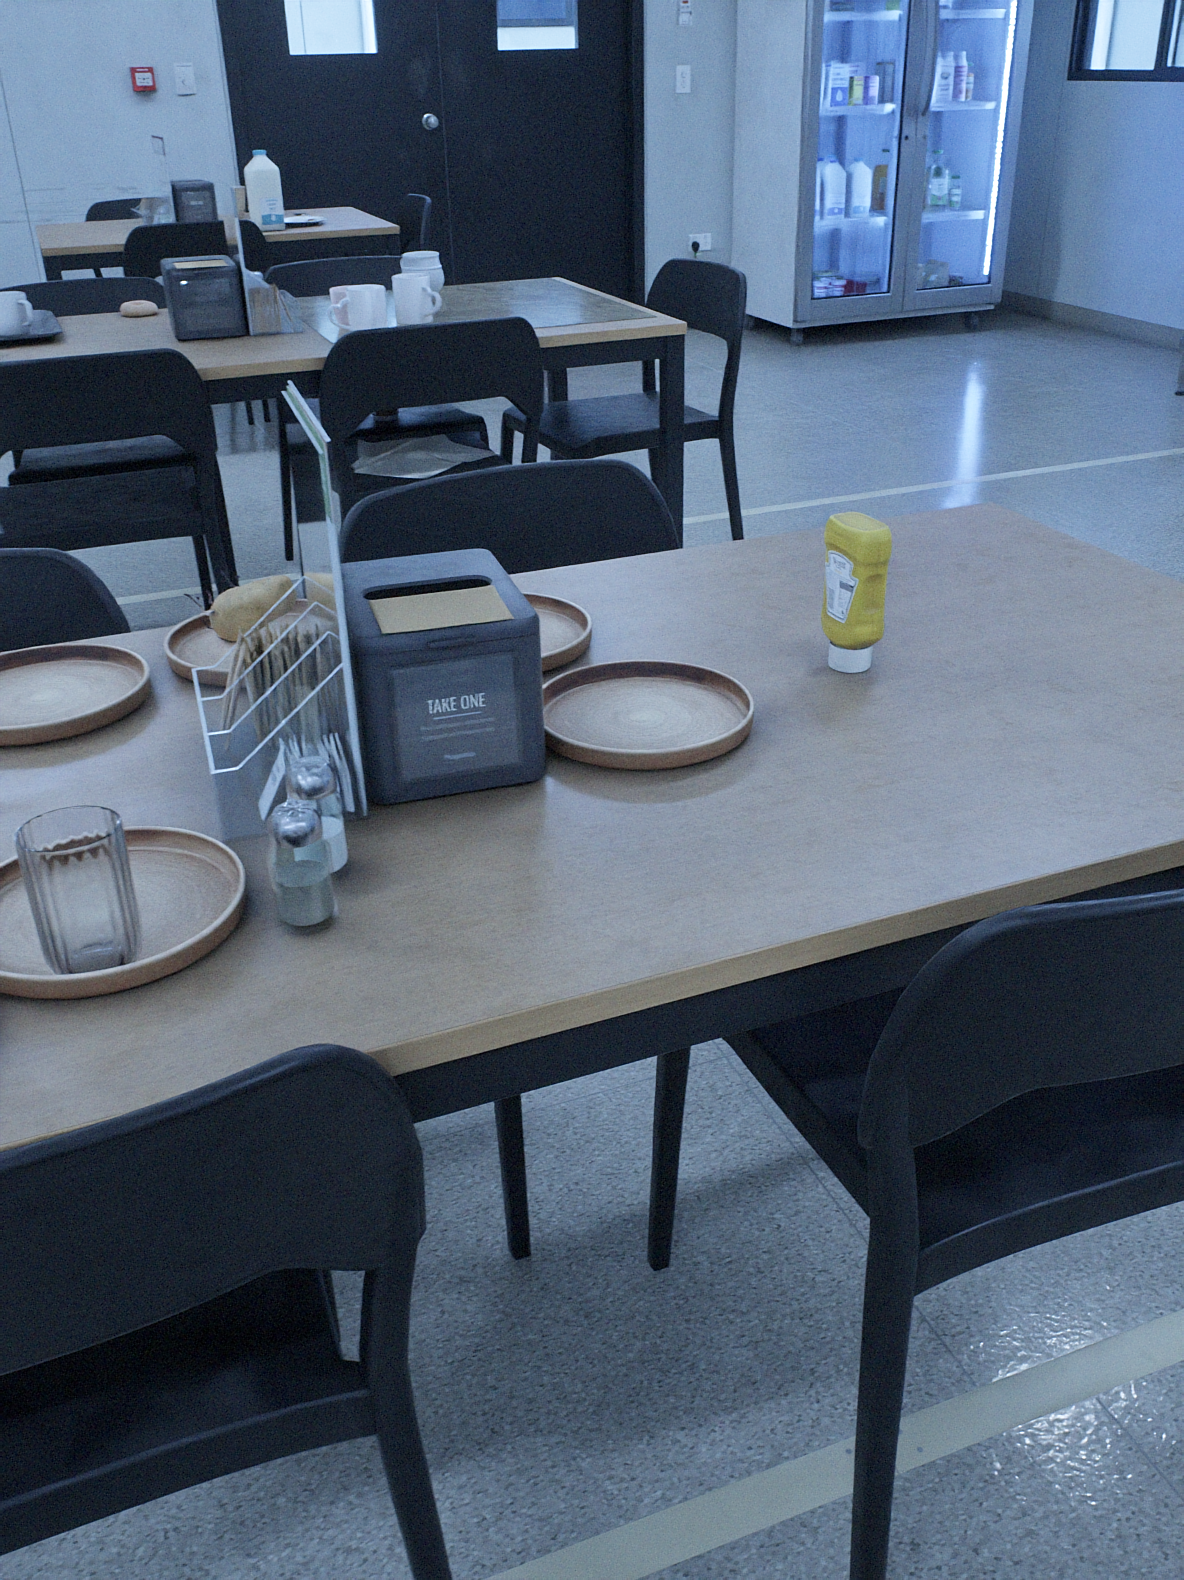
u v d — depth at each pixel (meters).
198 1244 0.791
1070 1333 1.560
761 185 6.557
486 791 1.158
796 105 6.146
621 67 6.502
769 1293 1.619
